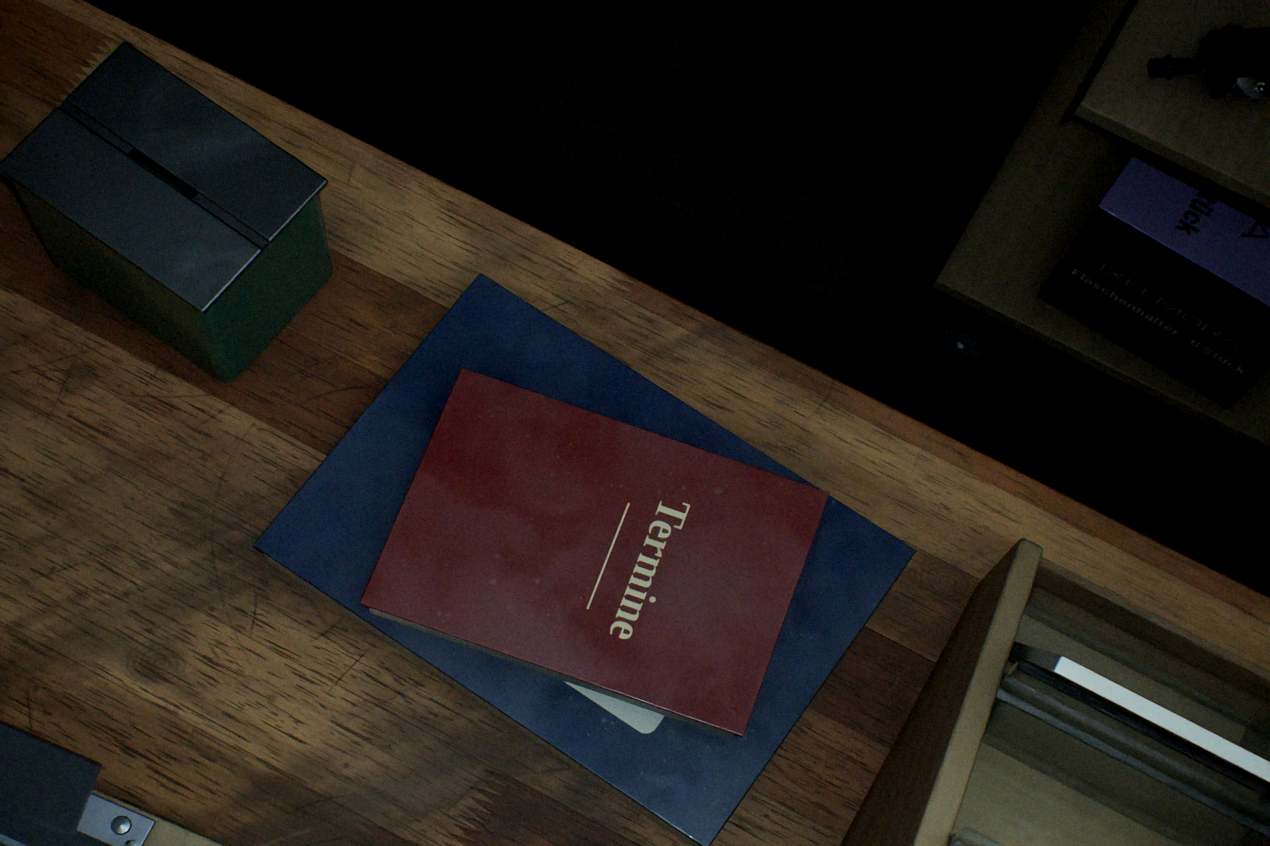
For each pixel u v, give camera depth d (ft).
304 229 2.685
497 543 2.669
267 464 2.814
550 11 6.640
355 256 2.927
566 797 2.690
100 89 2.653
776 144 6.538
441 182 2.976
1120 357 5.869
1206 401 5.842
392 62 6.535
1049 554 2.851
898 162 6.547
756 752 2.654
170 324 2.735
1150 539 2.870
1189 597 2.845
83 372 2.839
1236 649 2.825
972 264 5.934
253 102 2.997
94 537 2.762
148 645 2.718
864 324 6.371
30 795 2.574
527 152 6.484
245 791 2.663
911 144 6.572
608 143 6.497
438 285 2.921
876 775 2.730
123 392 2.834
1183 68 4.762
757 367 2.914
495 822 2.673
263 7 6.568
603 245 6.376
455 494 2.687
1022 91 6.667
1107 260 5.522
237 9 6.584
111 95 2.651
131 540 2.764
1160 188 5.357
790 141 6.545
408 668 2.733
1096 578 2.845
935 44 6.702
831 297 6.372
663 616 2.652
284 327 2.868
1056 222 5.999
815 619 2.719
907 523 2.852
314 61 6.518
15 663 2.697
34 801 2.574
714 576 2.675
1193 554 6.172
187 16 6.539
